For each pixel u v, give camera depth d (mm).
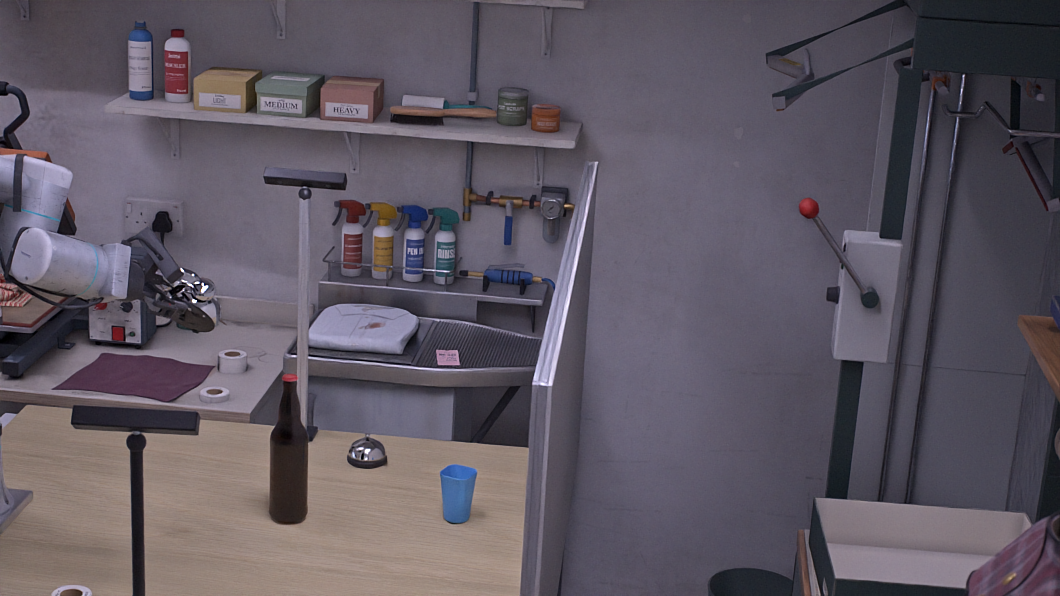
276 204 4192
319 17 4037
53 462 3398
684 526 4319
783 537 4295
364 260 4208
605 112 4022
